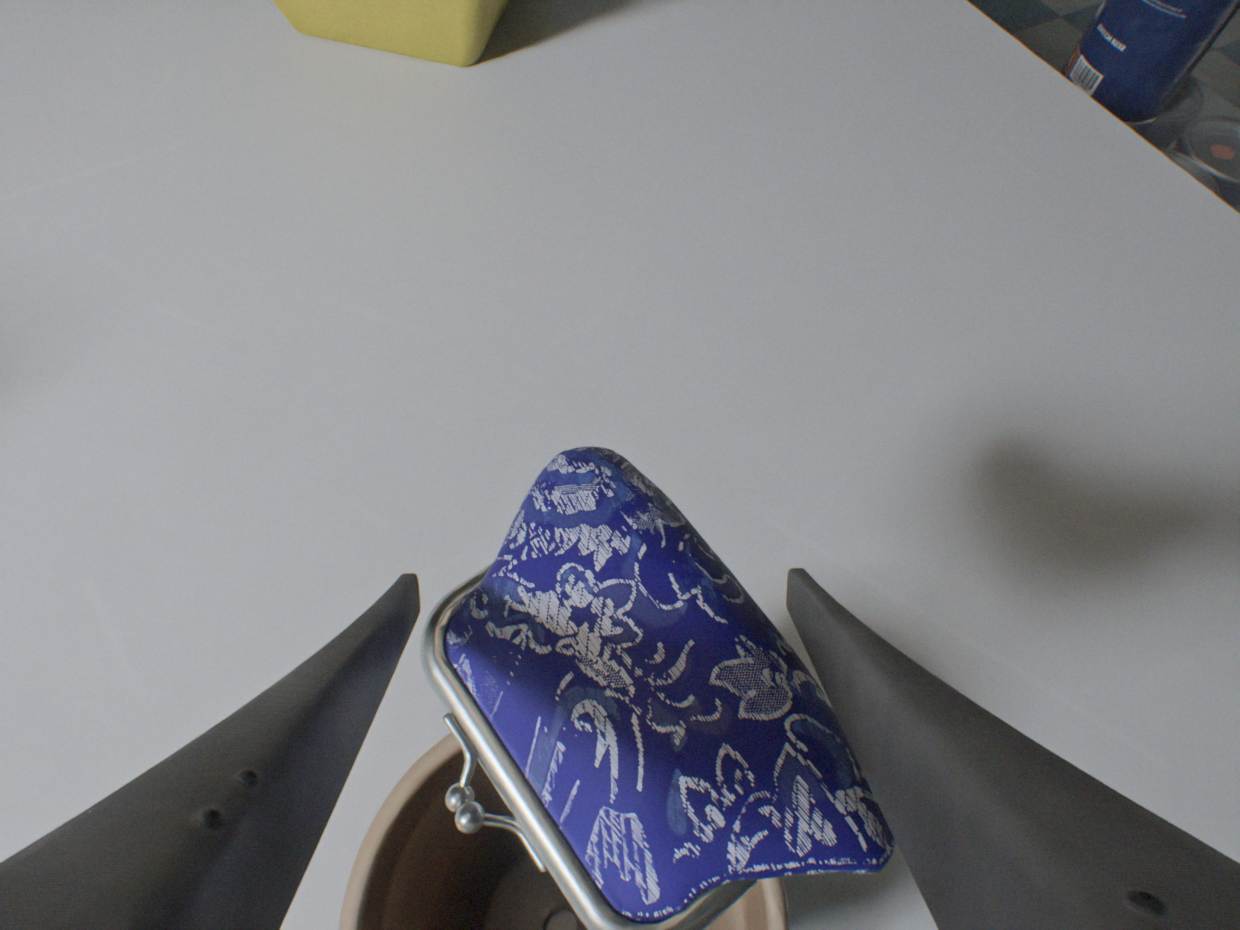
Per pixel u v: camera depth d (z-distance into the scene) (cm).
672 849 14.6
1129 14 74.7
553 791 15.6
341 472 37.2
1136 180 51.2
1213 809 32.3
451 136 49.0
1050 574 37.0
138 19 52.7
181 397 38.7
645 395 40.5
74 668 32.1
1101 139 53.0
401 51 52.1
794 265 45.6
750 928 21.7
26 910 7.1
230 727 10.4
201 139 47.5
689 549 16.6
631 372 41.1
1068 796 8.7
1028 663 34.8
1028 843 8.0
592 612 15.6
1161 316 45.4
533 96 51.4
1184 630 36.0
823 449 39.6
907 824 10.6
